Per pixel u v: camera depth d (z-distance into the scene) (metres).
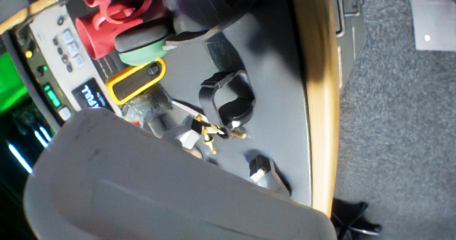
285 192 0.149
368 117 0.858
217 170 0.112
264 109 0.245
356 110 0.885
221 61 0.242
